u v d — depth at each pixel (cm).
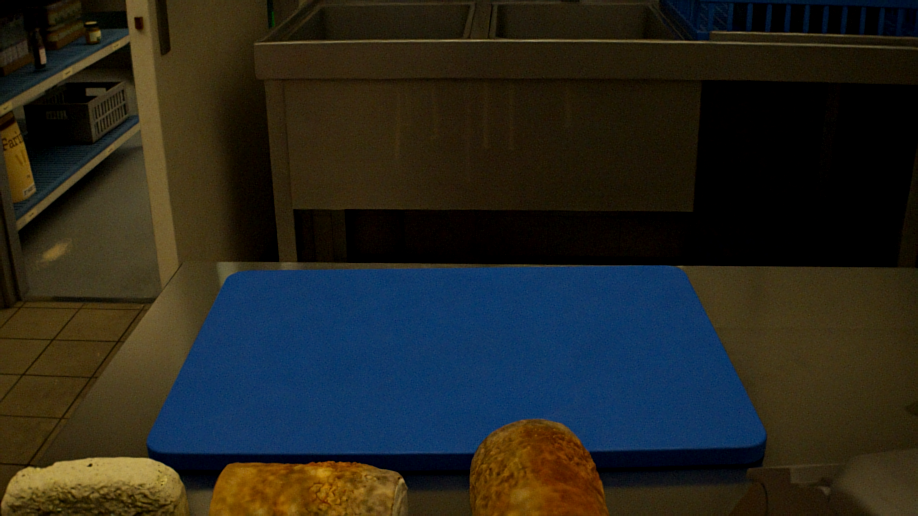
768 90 252.0
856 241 237.2
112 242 337.4
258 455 60.3
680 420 62.8
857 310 80.0
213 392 66.9
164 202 173.9
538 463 49.3
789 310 80.3
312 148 194.1
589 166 192.3
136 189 389.0
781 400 67.5
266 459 60.4
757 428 61.7
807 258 236.0
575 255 273.3
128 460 50.3
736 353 73.8
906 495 30.7
